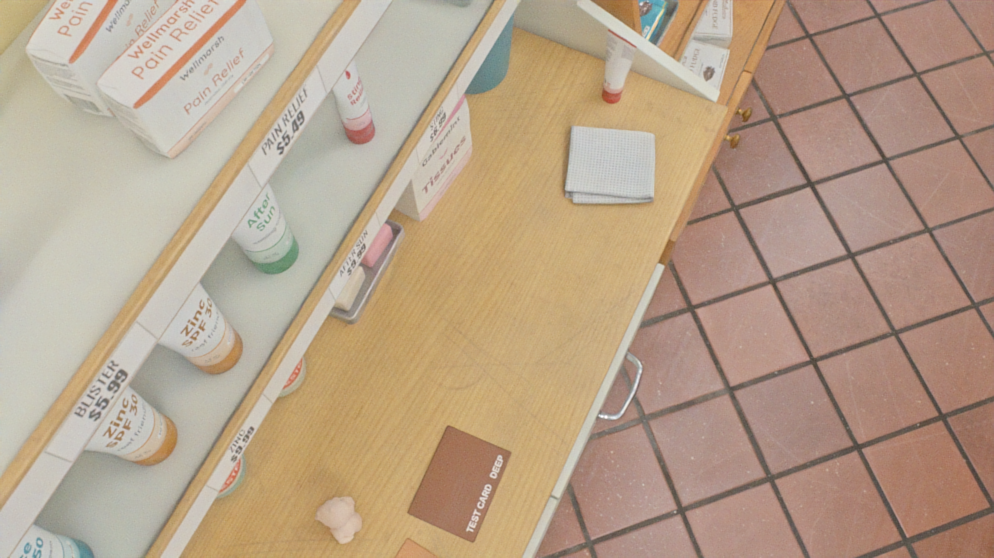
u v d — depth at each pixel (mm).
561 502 1726
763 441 1769
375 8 525
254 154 464
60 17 450
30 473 396
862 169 2031
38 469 401
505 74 1054
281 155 492
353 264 677
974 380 1813
